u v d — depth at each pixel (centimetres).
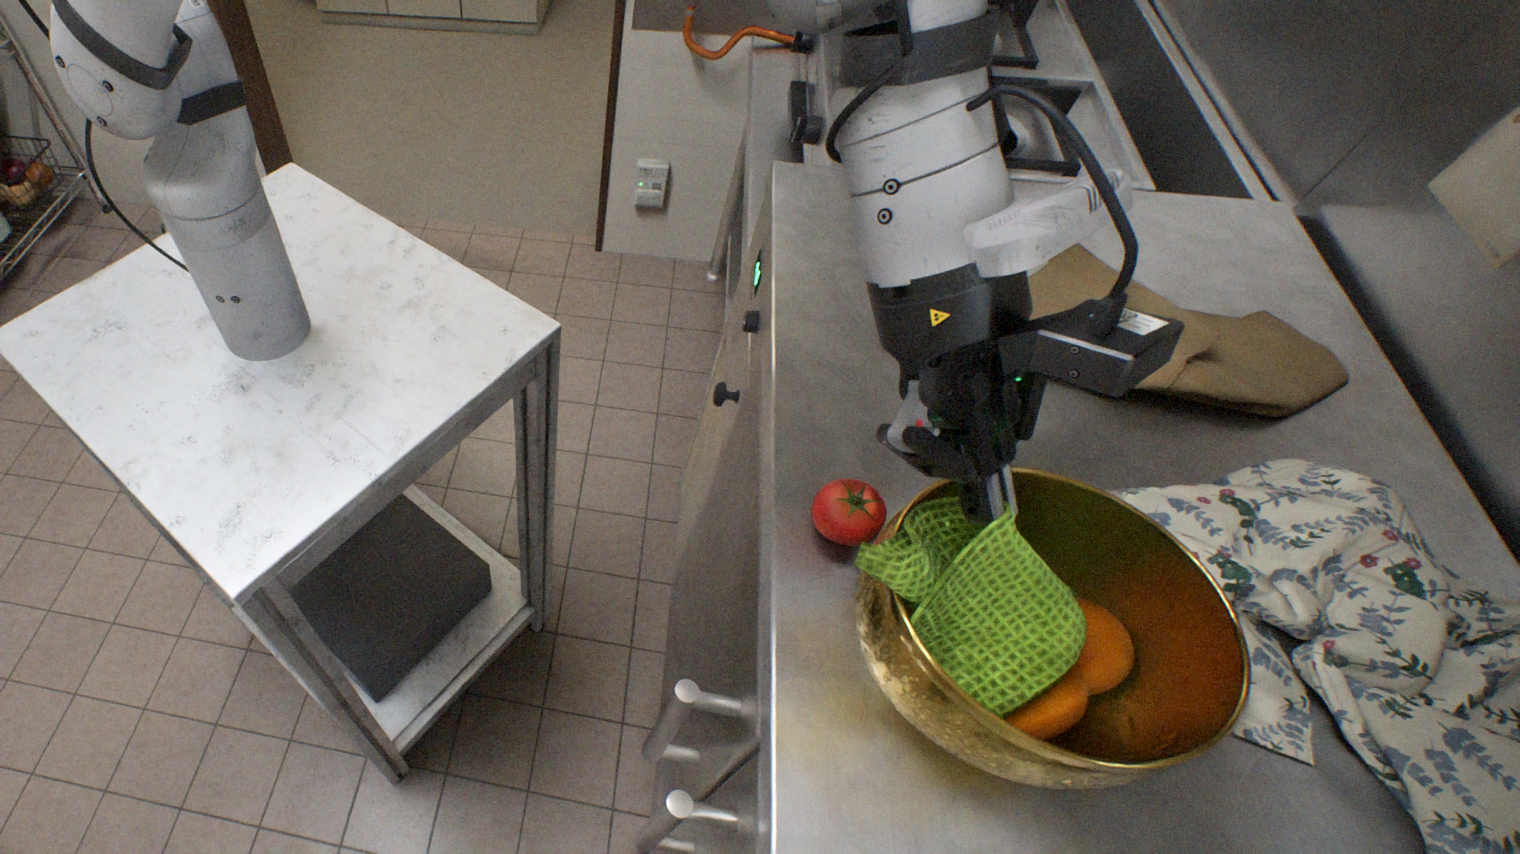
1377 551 55.8
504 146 238.3
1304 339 69.1
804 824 50.2
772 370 73.8
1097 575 52.1
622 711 133.4
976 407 40.4
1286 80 89.8
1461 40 70.5
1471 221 67.2
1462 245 67.7
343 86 264.1
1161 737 45.3
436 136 243.2
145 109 50.1
